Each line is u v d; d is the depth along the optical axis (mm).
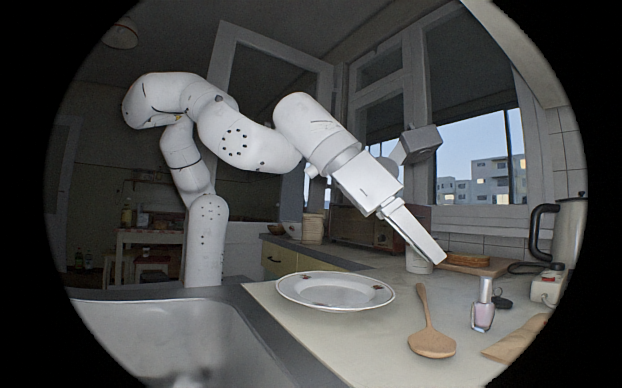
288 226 1145
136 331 279
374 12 1565
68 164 2272
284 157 360
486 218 936
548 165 758
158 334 294
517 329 242
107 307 265
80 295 261
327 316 305
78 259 2295
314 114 323
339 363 200
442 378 172
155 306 299
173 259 2650
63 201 2227
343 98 1814
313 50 2063
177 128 557
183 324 314
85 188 2492
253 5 1548
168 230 2023
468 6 379
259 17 1672
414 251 578
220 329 323
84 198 2480
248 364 245
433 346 216
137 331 280
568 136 663
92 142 2548
